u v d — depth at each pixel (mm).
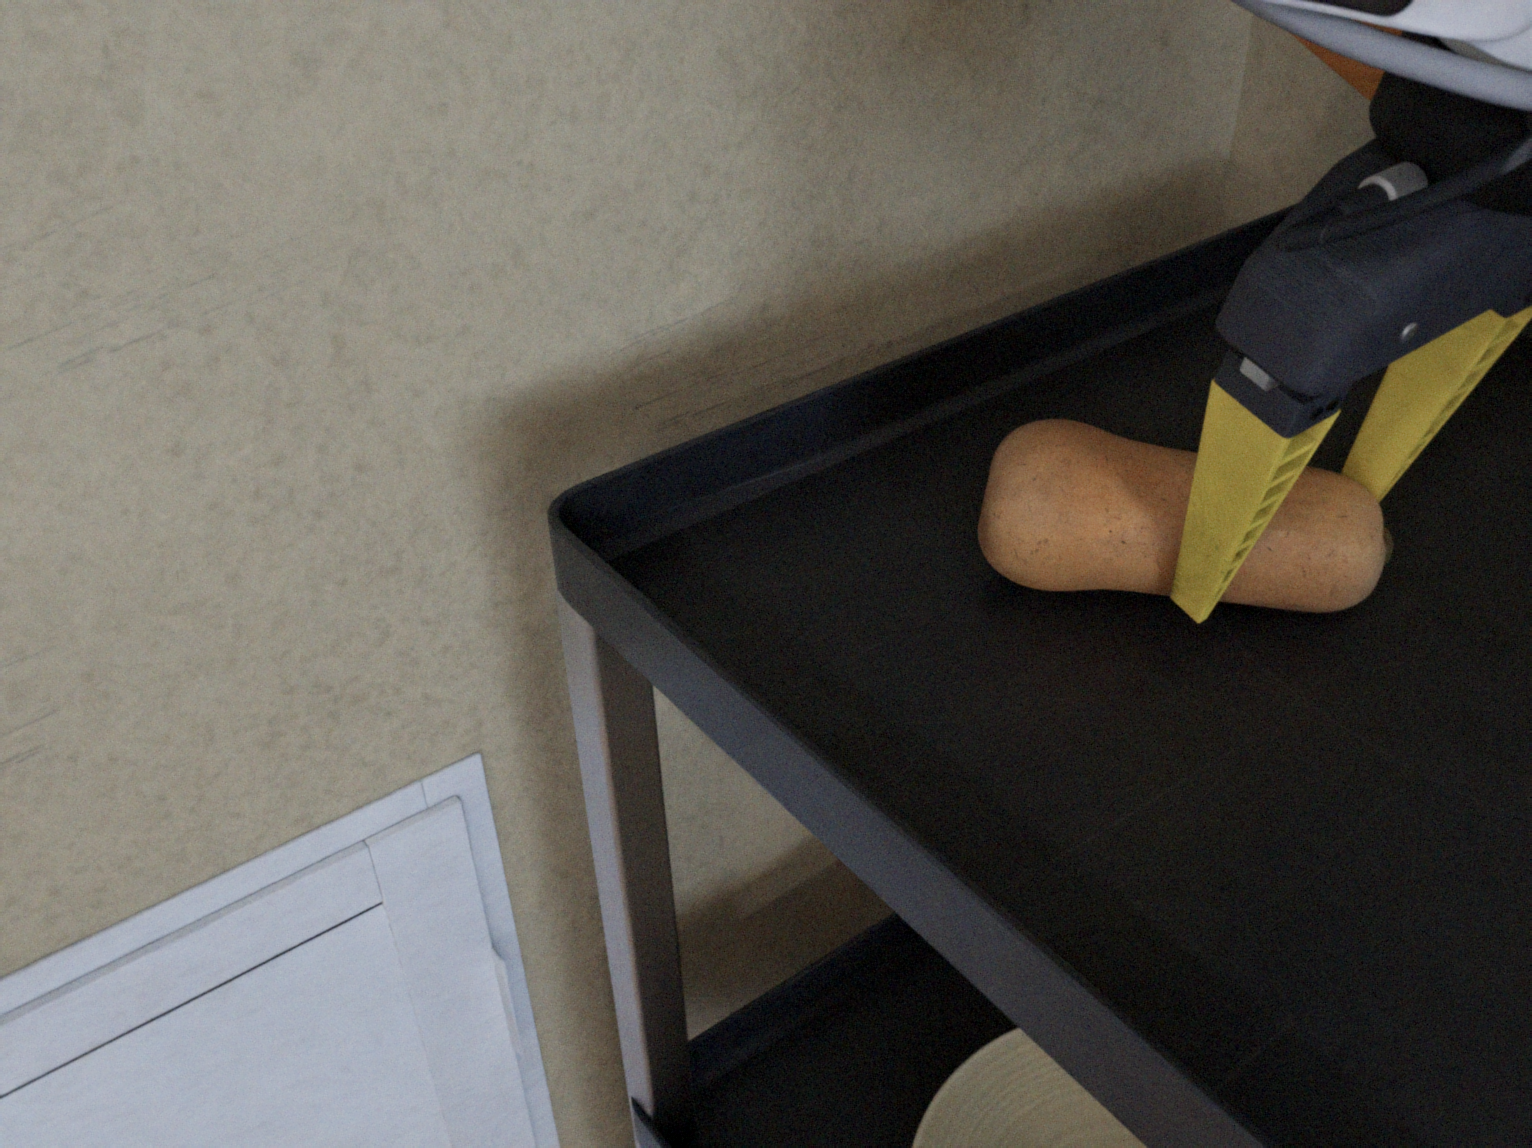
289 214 488
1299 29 314
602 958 788
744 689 410
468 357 558
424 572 593
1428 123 332
